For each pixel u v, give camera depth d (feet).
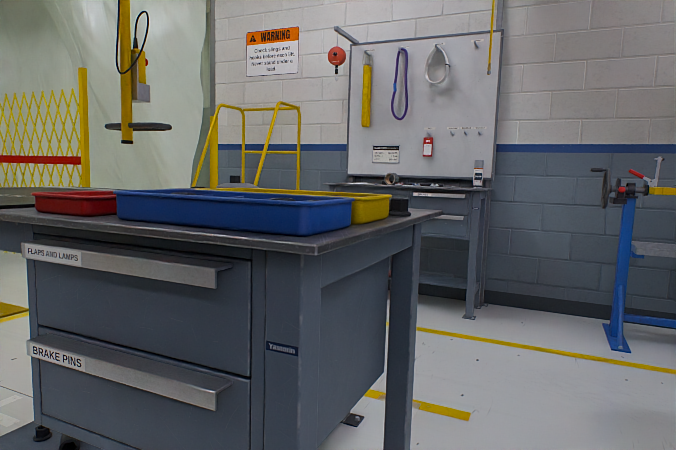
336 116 13.156
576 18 10.482
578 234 10.879
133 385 2.001
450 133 11.433
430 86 11.765
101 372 2.080
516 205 11.379
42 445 4.213
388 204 2.503
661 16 9.841
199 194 2.409
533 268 11.350
